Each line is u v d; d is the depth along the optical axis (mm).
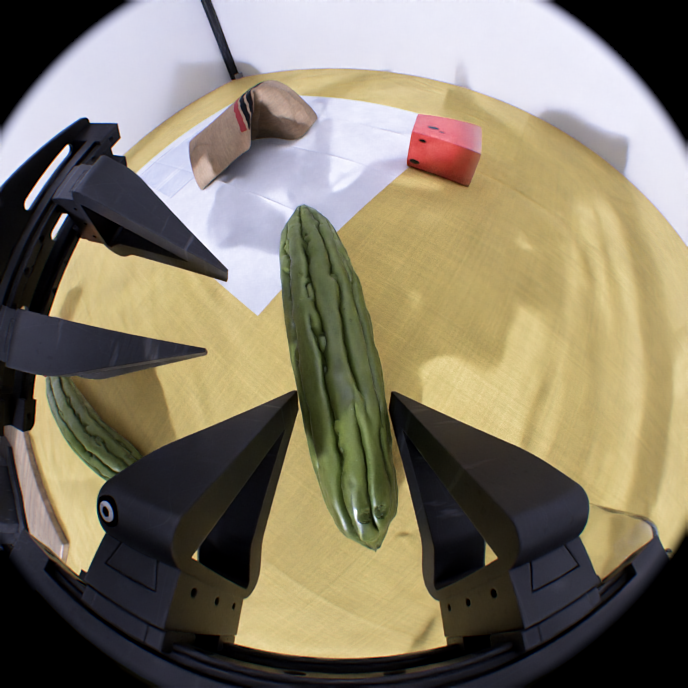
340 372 86
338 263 104
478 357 117
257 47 314
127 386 136
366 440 80
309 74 323
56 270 62
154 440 122
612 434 87
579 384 102
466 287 130
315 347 89
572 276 124
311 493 105
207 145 165
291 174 181
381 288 135
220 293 148
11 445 123
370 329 100
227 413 123
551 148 178
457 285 131
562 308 118
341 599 83
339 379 85
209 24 224
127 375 139
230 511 57
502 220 143
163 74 273
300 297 97
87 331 52
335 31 237
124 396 134
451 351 120
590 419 94
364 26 209
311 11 195
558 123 195
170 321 147
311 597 84
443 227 145
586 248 129
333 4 171
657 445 69
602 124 131
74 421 94
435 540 51
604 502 73
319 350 90
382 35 219
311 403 87
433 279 134
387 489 78
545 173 160
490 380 112
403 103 222
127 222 63
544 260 130
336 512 77
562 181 156
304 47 295
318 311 94
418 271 136
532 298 123
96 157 57
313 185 171
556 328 115
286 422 85
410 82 260
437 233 144
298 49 304
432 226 146
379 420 83
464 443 53
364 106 223
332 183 170
